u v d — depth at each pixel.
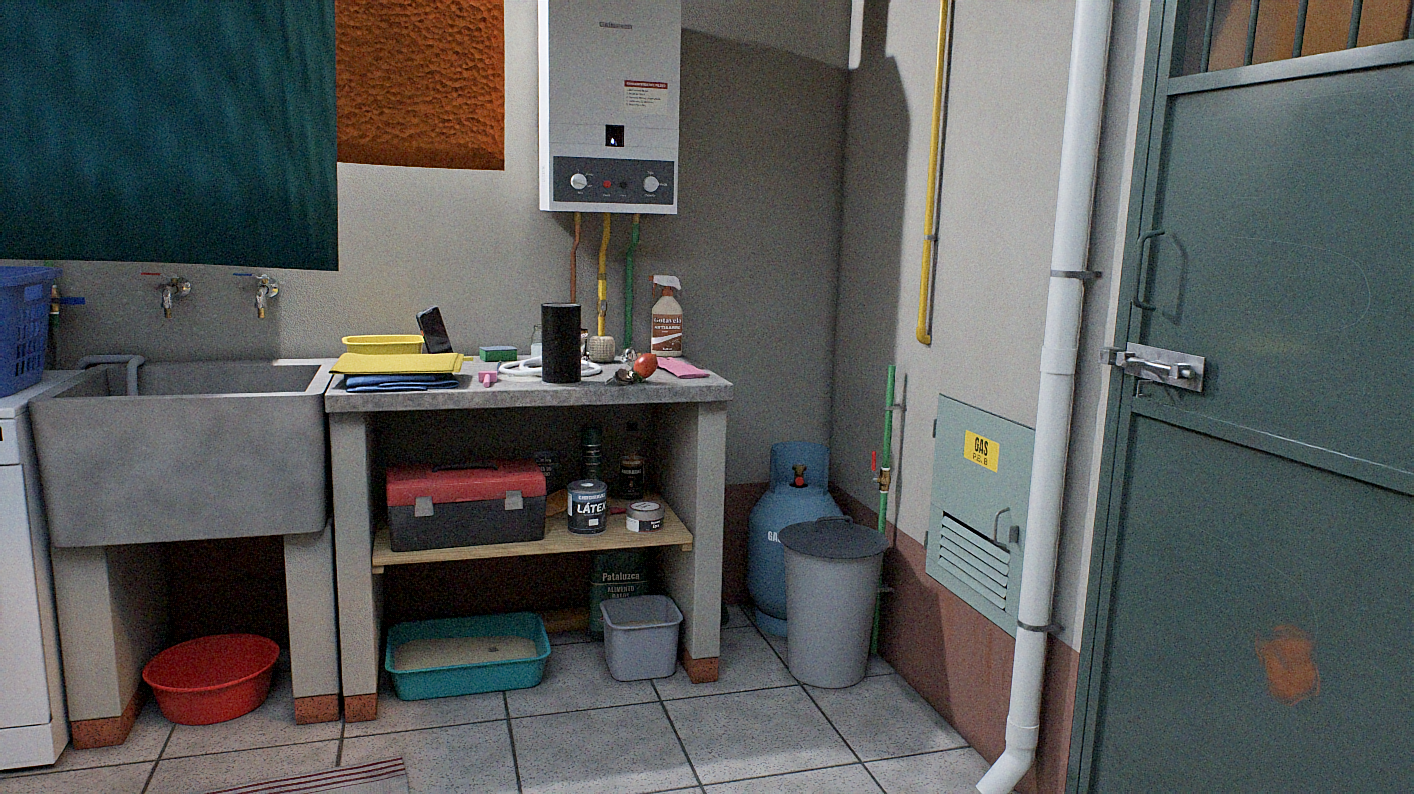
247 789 2.180
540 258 2.891
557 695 2.646
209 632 2.832
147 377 2.553
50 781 2.199
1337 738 1.471
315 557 2.388
